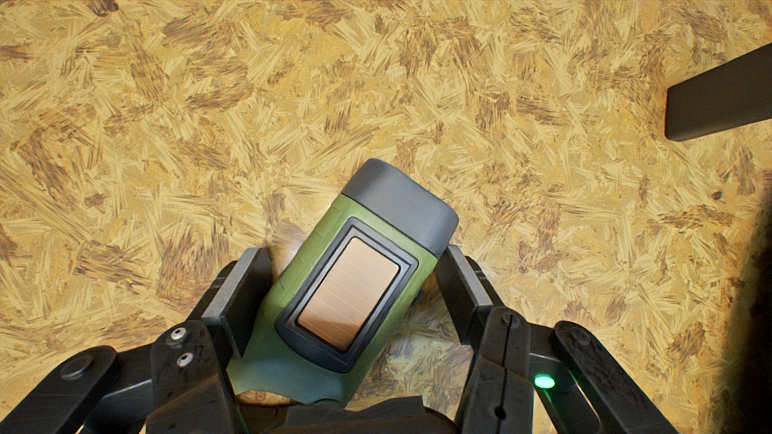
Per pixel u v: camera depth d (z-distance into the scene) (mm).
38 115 110
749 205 153
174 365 59
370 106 128
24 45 111
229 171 118
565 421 70
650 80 150
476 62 137
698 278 146
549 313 134
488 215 133
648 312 141
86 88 113
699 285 146
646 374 138
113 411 60
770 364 149
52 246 108
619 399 58
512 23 141
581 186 140
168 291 112
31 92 110
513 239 134
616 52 148
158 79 117
